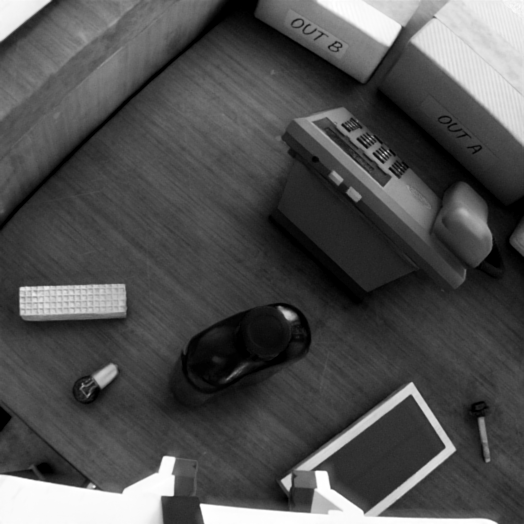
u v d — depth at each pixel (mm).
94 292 555
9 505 196
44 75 460
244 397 588
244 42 683
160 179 620
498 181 684
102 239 592
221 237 621
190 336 590
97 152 611
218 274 611
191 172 630
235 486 566
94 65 514
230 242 622
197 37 673
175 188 622
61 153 587
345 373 617
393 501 577
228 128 651
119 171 612
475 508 615
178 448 562
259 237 630
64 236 583
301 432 593
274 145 659
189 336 590
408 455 592
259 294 616
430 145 707
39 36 467
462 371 648
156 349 580
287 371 604
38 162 555
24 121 476
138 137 625
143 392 567
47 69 462
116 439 551
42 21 470
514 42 653
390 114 704
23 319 555
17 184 547
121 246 595
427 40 620
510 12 664
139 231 602
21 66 457
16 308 556
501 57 640
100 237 592
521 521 623
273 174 651
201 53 666
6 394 535
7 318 552
